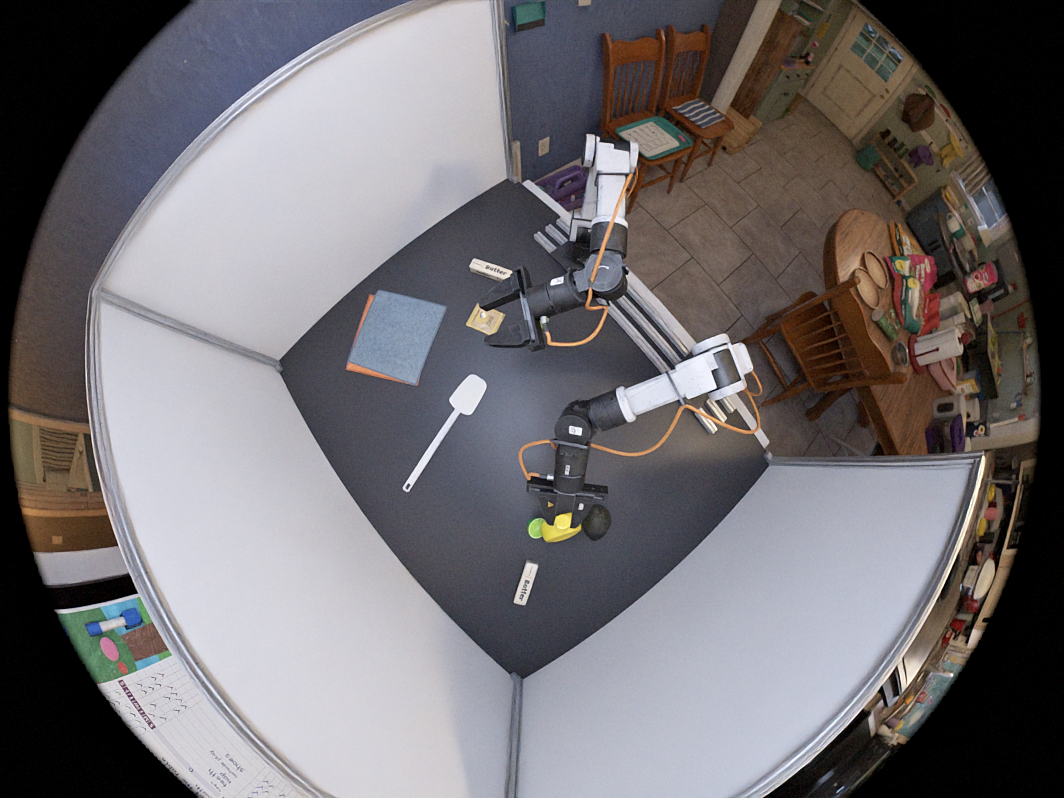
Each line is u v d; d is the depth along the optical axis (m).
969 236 0.606
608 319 0.897
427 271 0.930
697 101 1.482
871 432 1.608
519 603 0.763
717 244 1.814
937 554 0.189
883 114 1.347
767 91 1.414
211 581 0.294
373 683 0.406
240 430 0.572
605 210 0.471
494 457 0.851
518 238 0.939
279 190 0.494
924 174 1.346
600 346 0.887
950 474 0.239
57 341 0.332
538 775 0.374
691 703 0.365
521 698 0.660
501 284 0.567
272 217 0.532
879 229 1.023
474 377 0.874
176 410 0.410
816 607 0.342
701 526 0.810
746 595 0.504
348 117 0.467
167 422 0.375
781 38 0.899
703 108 1.477
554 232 0.919
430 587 0.802
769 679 0.300
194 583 0.264
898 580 0.234
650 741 0.337
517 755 0.450
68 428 0.491
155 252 0.347
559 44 0.930
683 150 1.416
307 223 0.619
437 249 0.941
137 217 0.258
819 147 2.015
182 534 0.294
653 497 0.826
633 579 0.795
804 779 0.459
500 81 0.597
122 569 0.285
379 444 0.861
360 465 0.853
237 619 0.290
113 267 0.273
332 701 0.312
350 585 0.572
